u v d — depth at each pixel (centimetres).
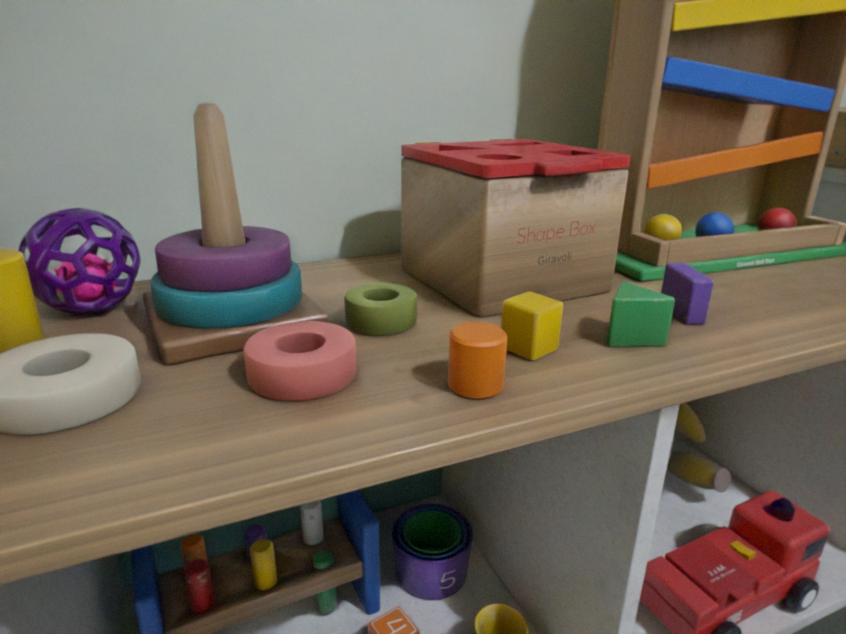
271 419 34.8
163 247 43.8
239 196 60.6
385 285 49.6
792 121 70.5
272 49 57.0
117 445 32.2
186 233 47.8
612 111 62.4
